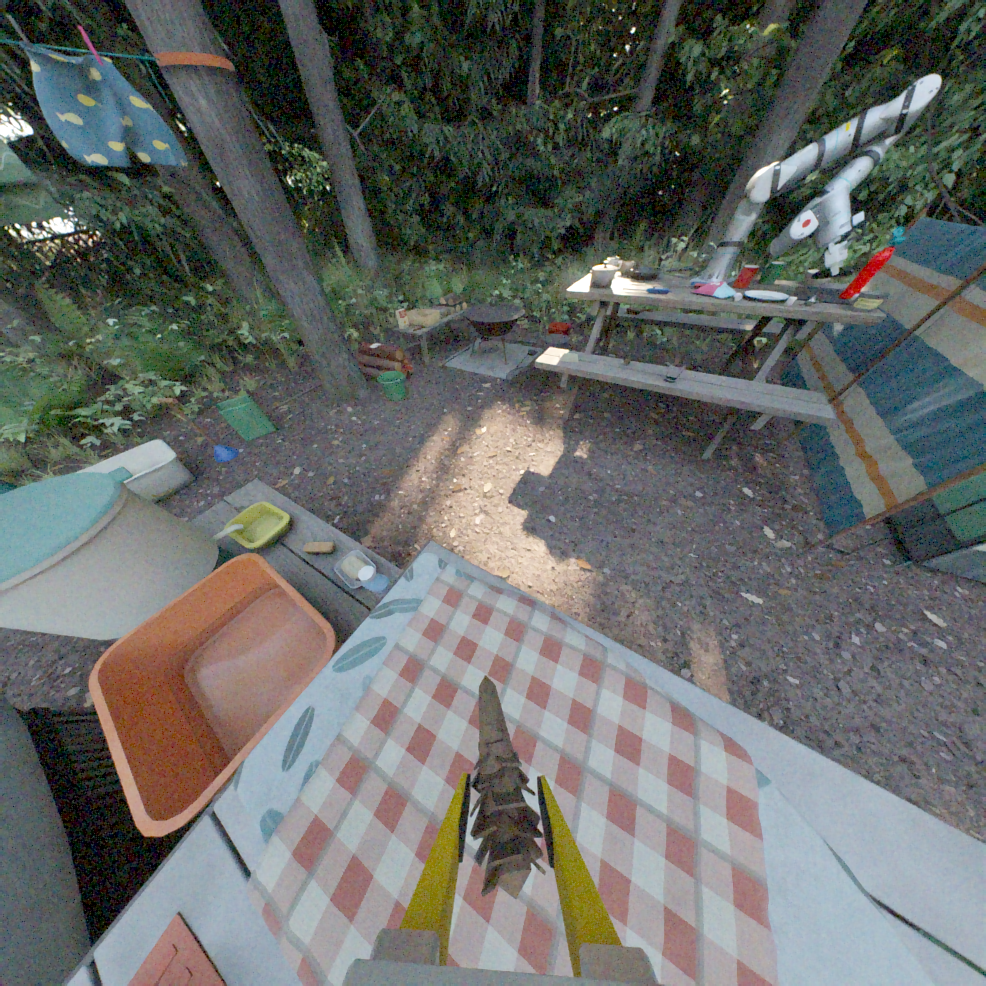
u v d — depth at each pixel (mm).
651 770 218
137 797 369
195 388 2414
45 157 2420
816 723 814
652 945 168
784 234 1225
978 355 923
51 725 675
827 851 190
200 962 211
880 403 1200
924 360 1102
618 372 1466
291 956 171
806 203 3807
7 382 1946
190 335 2840
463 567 432
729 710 302
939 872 227
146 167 2669
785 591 1079
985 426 827
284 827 204
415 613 309
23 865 401
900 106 984
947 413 940
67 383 2673
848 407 1350
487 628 295
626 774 217
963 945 205
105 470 1525
